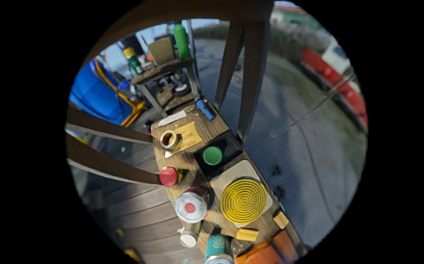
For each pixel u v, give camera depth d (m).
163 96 0.797
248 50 0.136
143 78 0.363
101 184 0.395
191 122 0.468
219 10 0.051
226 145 0.403
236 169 0.349
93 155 0.085
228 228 0.224
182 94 0.743
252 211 0.251
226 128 0.450
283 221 0.200
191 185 0.317
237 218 0.238
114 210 0.311
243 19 0.069
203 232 0.214
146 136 0.394
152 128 0.450
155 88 1.142
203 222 0.238
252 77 0.180
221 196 0.289
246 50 0.140
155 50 0.313
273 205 0.260
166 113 0.774
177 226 0.369
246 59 0.159
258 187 0.297
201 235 0.206
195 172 0.345
